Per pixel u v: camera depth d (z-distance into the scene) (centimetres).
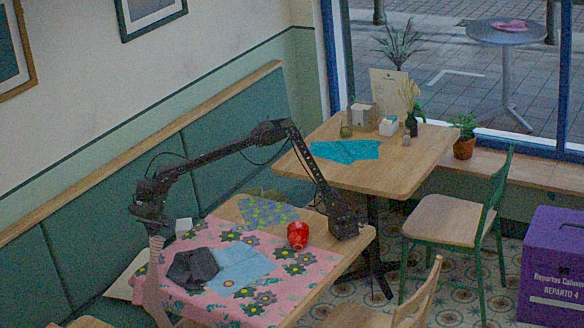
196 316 257.7
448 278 371.2
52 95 281.6
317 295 253.5
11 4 255.4
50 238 283.4
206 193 362.7
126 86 316.5
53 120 284.2
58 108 285.4
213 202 368.3
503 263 352.0
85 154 302.2
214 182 367.1
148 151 327.1
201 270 270.2
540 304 321.7
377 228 367.0
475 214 338.7
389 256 395.5
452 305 351.1
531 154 379.3
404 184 313.9
